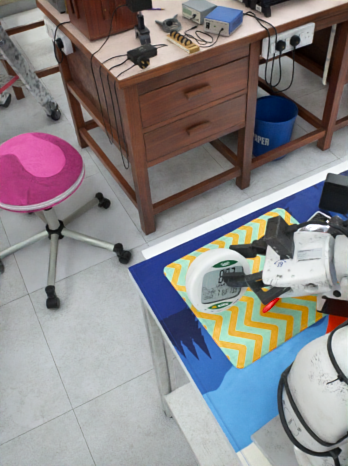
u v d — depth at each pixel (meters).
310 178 1.251
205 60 1.817
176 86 1.821
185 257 1.094
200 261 0.752
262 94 3.071
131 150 1.934
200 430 1.455
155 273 1.072
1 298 2.122
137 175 2.020
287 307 0.988
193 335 0.962
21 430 1.719
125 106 1.764
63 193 1.818
